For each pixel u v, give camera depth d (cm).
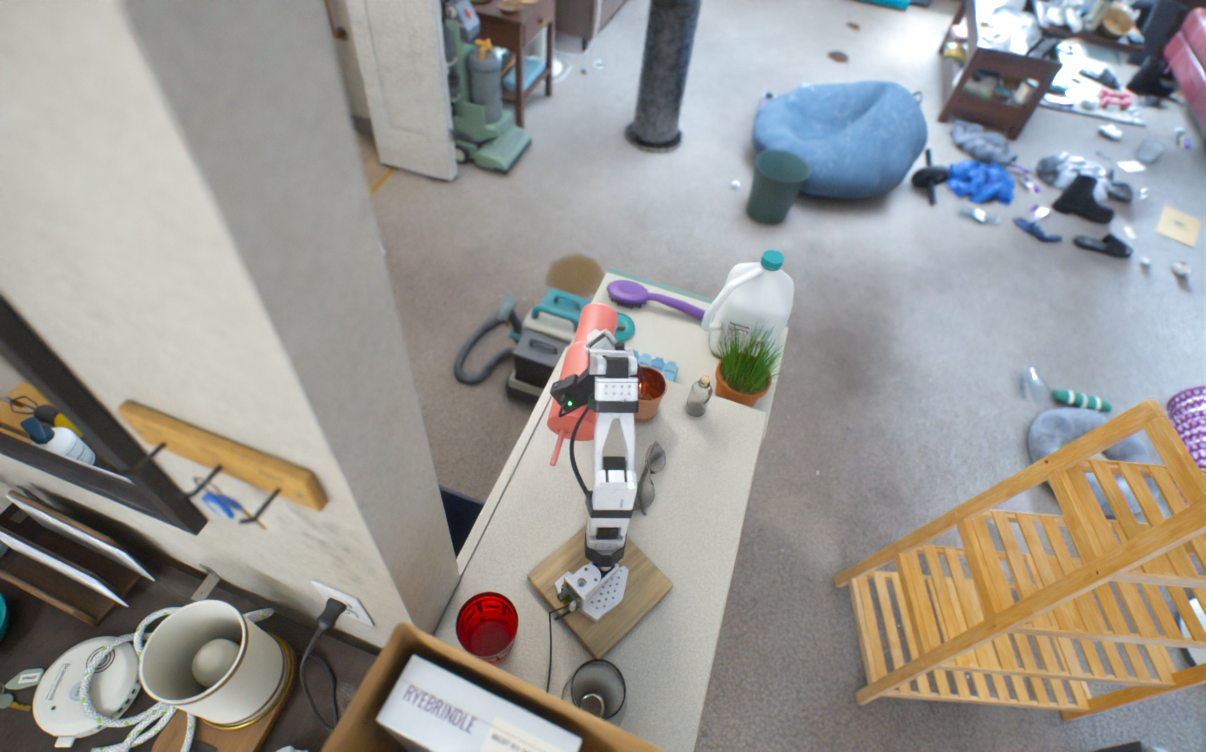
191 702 78.2
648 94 319.3
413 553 74.1
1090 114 401.7
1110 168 349.5
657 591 97.8
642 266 281.4
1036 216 329.1
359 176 41.1
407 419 60.5
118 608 102.8
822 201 322.6
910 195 332.0
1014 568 130.3
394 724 61.3
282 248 36.3
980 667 145.3
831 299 277.6
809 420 235.6
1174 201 348.2
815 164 302.3
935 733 172.8
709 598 99.4
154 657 82.9
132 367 50.1
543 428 116.7
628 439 82.9
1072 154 371.2
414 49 261.1
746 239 298.8
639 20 438.8
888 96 302.6
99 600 102.4
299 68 33.2
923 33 462.5
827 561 201.4
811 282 283.5
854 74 413.2
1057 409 248.3
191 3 26.3
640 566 100.1
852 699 176.5
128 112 27.8
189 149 28.4
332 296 42.4
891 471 224.4
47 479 96.7
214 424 53.2
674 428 119.0
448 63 281.7
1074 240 315.9
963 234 314.5
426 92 273.6
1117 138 383.8
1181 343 277.5
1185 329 283.4
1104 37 327.5
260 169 32.8
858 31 455.8
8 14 26.0
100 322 45.8
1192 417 230.4
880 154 299.2
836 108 331.5
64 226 37.3
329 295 42.1
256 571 92.8
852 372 252.0
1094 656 149.0
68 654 94.5
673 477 112.4
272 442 51.6
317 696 97.2
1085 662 187.9
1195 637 124.2
